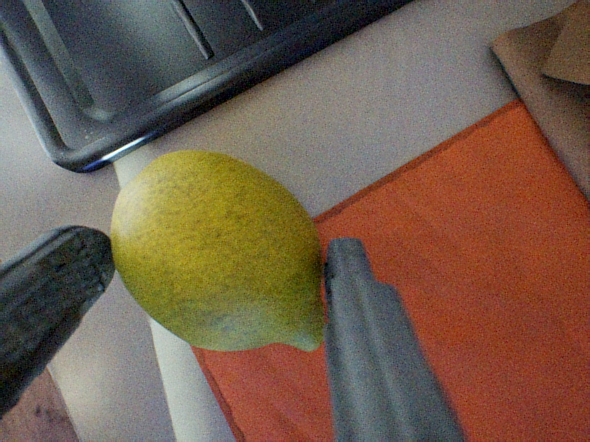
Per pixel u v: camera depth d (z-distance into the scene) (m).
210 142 0.150
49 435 0.933
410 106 0.154
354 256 0.076
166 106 0.145
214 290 0.069
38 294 0.067
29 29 0.153
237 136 0.151
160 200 0.074
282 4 0.162
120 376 0.132
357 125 0.152
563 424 0.129
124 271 0.079
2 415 0.058
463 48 0.160
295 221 0.085
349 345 0.052
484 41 0.161
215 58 0.156
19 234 0.142
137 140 0.144
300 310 0.086
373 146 0.151
